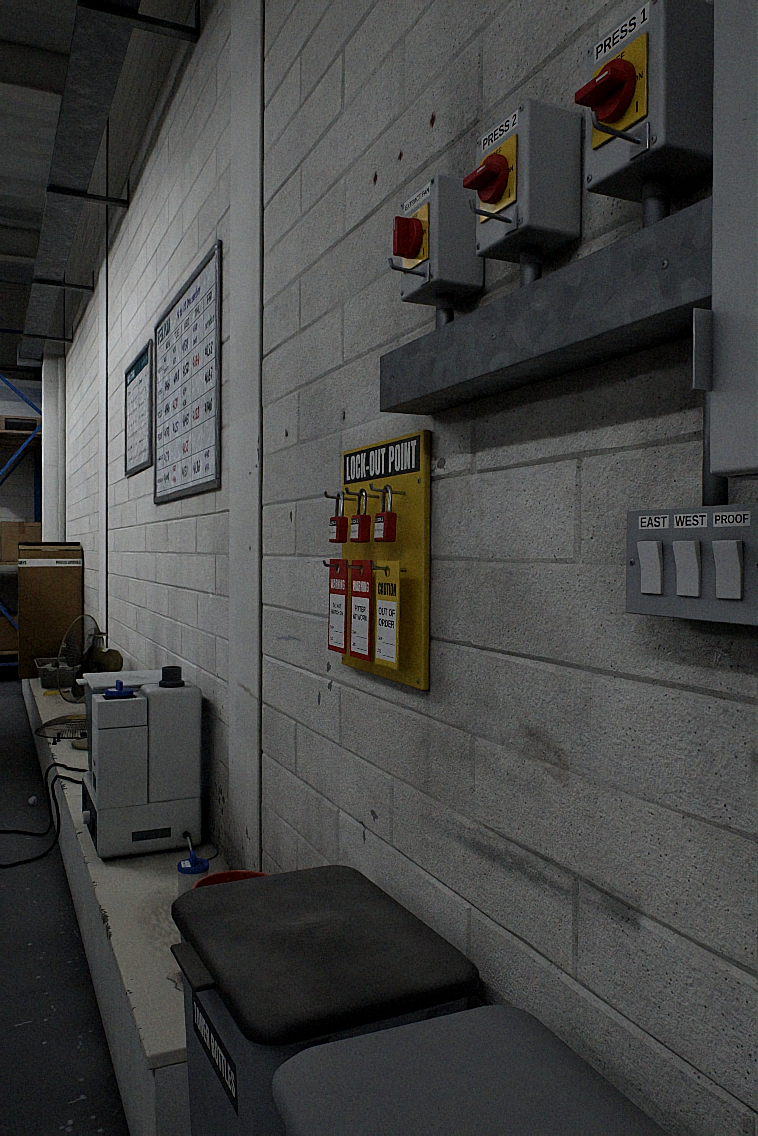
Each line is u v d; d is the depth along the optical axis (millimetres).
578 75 889
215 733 2331
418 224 1046
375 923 1114
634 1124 725
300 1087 776
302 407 1672
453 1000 981
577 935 901
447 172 1144
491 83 1044
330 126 1540
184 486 2650
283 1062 900
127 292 3758
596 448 866
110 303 4281
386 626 1222
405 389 1088
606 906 853
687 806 754
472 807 1094
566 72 908
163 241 2989
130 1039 1610
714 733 726
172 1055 1384
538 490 958
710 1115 729
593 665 872
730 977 710
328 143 1542
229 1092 999
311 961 1009
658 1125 727
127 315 3761
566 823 913
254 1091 915
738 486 702
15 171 6102
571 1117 731
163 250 2990
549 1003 940
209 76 2374
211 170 2349
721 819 719
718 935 722
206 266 2379
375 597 1328
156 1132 1375
